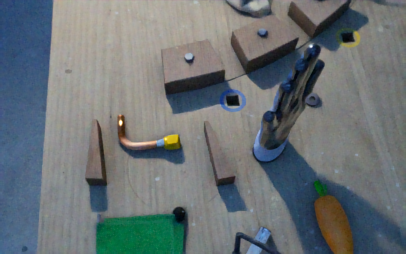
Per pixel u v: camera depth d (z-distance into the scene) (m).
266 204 0.662
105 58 0.780
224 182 0.664
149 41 0.796
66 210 0.658
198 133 0.714
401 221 0.650
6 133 1.599
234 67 0.771
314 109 0.734
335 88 0.752
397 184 0.676
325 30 0.807
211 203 0.663
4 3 1.871
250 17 0.821
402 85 0.755
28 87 1.686
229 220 0.651
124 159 0.694
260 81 0.758
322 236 0.641
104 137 0.711
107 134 0.714
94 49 0.789
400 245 0.635
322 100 0.742
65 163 0.691
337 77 0.762
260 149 0.656
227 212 0.656
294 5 0.787
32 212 1.469
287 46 0.755
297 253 0.630
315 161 0.693
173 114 0.730
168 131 0.716
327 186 0.674
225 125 0.721
